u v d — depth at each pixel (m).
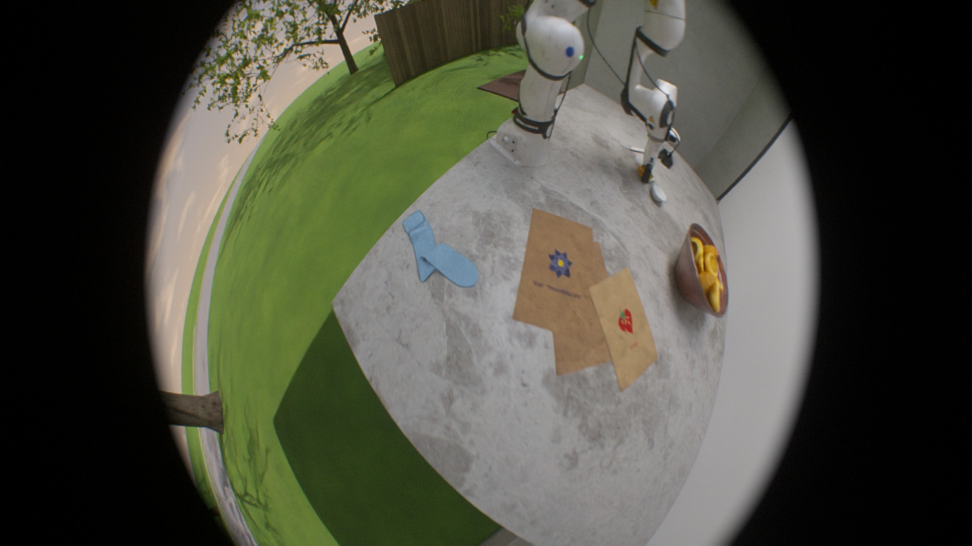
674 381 0.283
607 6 0.573
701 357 0.281
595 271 0.403
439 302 0.402
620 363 0.326
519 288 0.401
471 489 0.262
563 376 0.334
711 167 0.690
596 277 0.398
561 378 0.333
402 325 0.388
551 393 0.325
